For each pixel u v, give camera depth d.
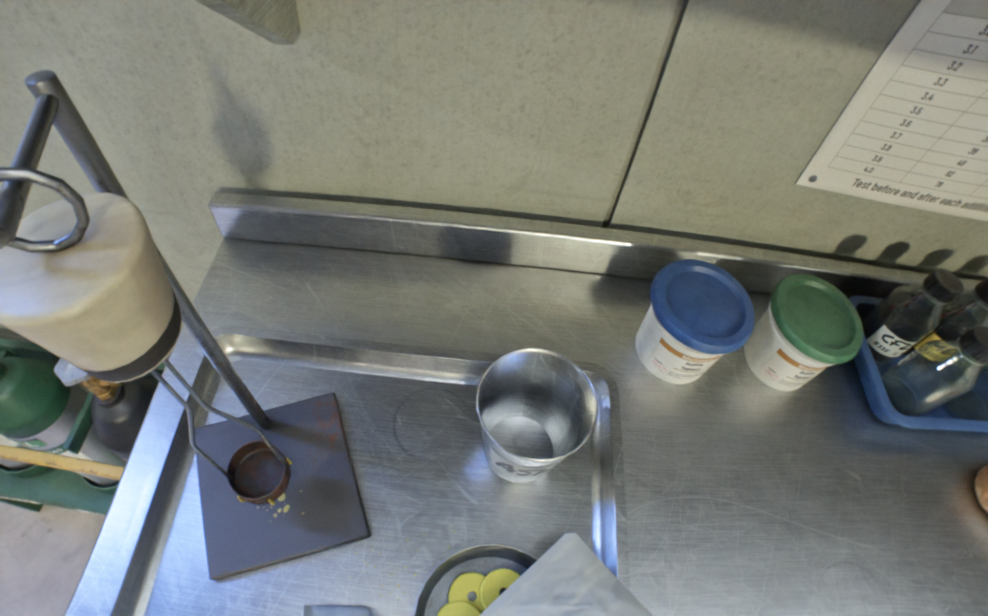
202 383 0.398
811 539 0.367
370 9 0.347
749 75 0.363
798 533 0.370
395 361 0.426
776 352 0.423
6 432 0.679
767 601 0.339
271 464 0.333
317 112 0.424
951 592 0.346
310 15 0.352
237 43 0.370
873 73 0.344
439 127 0.431
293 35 0.349
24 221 0.145
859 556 0.360
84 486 0.935
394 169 0.472
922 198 0.435
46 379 0.712
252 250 0.500
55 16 0.350
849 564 0.356
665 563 0.354
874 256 0.510
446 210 0.512
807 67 0.350
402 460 0.387
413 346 0.425
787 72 0.356
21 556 1.038
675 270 0.421
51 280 0.132
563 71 0.380
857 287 0.495
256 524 0.339
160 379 0.207
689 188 0.463
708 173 0.446
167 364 0.201
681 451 0.409
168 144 0.456
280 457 0.312
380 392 0.419
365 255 0.507
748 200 0.467
